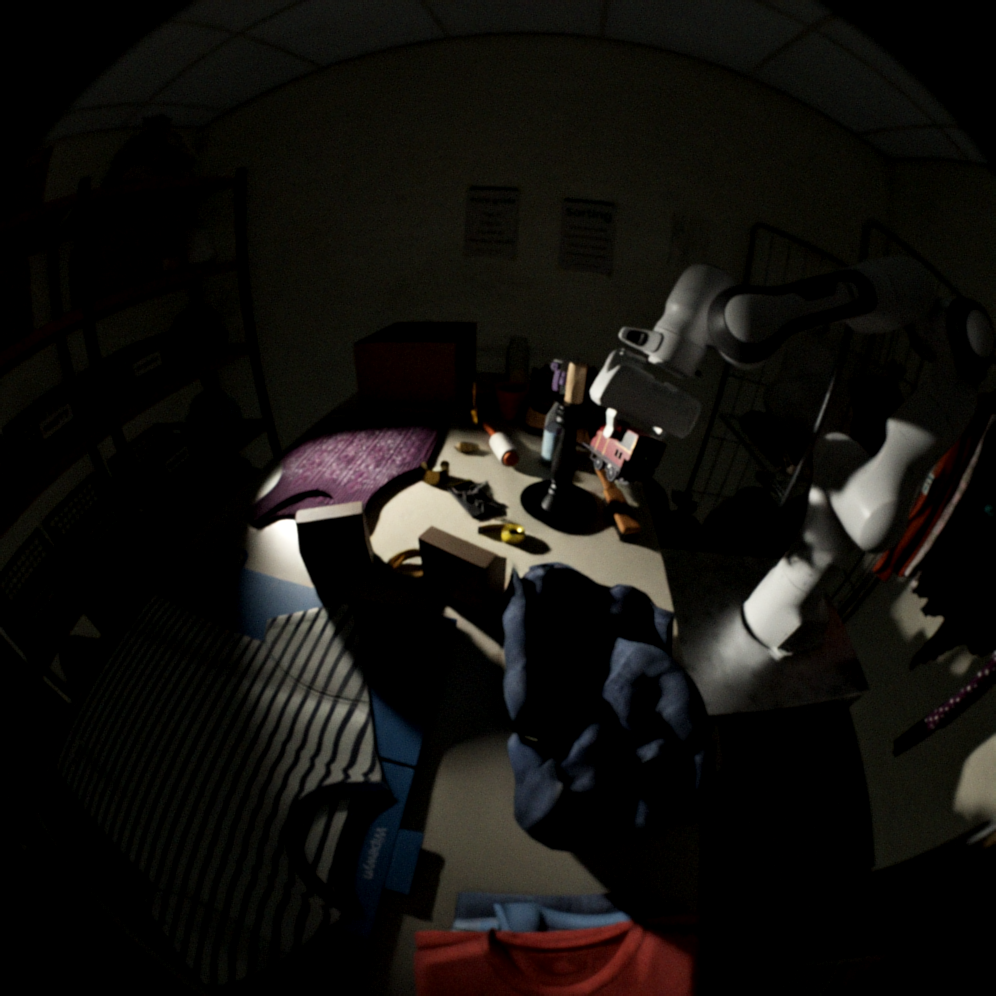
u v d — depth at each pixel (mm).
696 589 679
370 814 290
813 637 550
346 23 355
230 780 274
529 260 1226
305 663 432
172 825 189
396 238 1212
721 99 620
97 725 237
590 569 633
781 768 914
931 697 536
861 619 1069
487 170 1013
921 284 202
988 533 311
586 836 213
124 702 292
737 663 535
